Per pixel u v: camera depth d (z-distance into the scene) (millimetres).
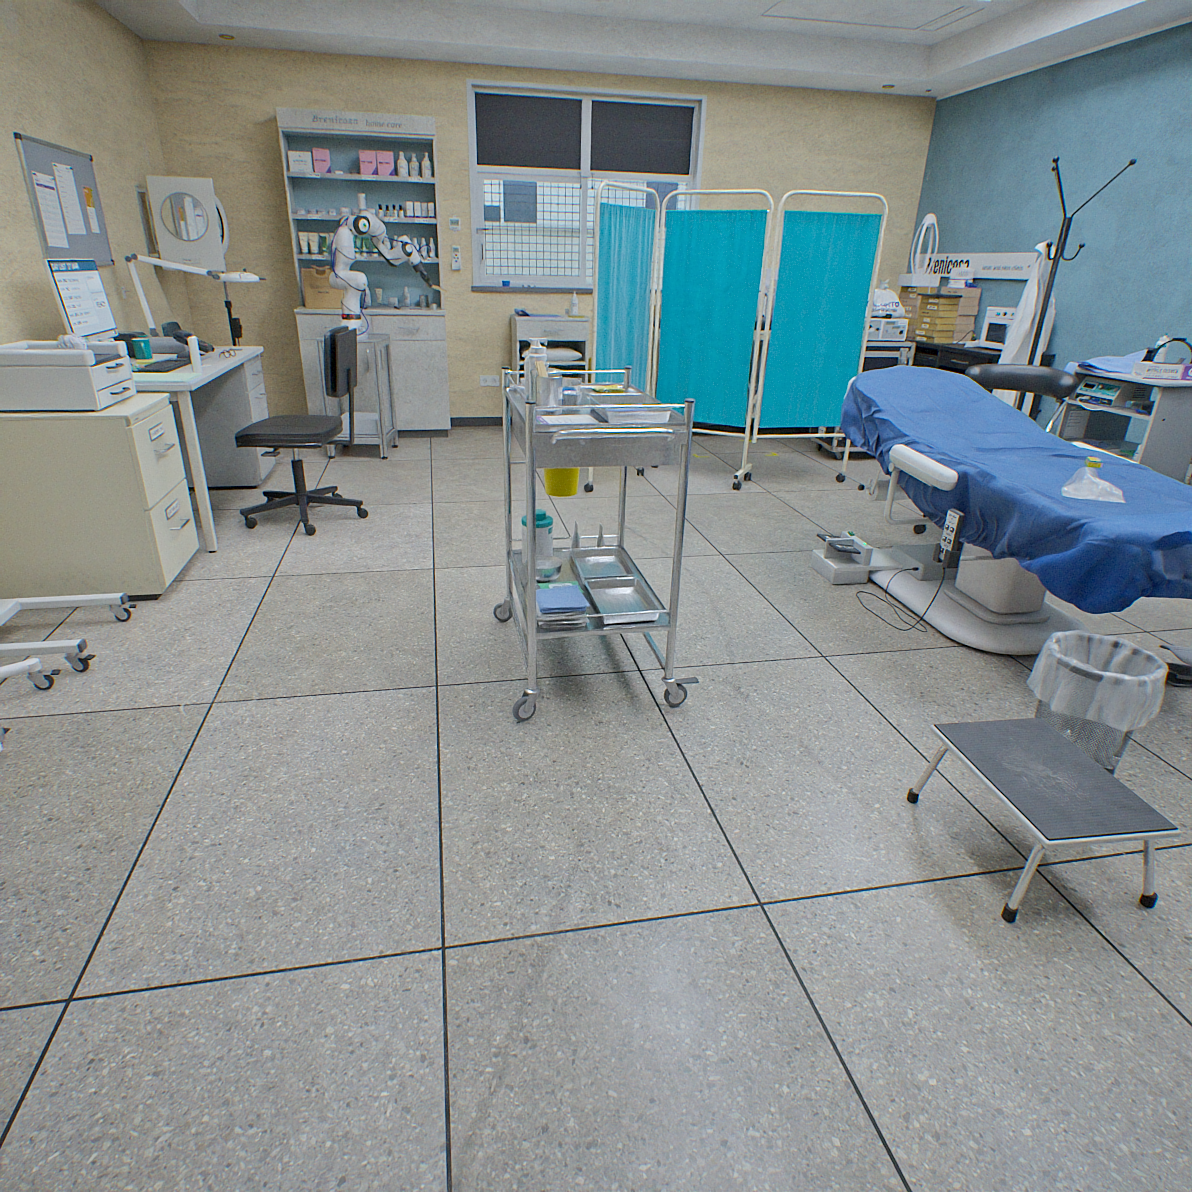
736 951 1488
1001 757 1730
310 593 3019
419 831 1779
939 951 1500
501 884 1634
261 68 4955
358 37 4630
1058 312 4805
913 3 4419
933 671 2551
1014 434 2934
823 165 5853
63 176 3597
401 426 5574
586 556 2695
